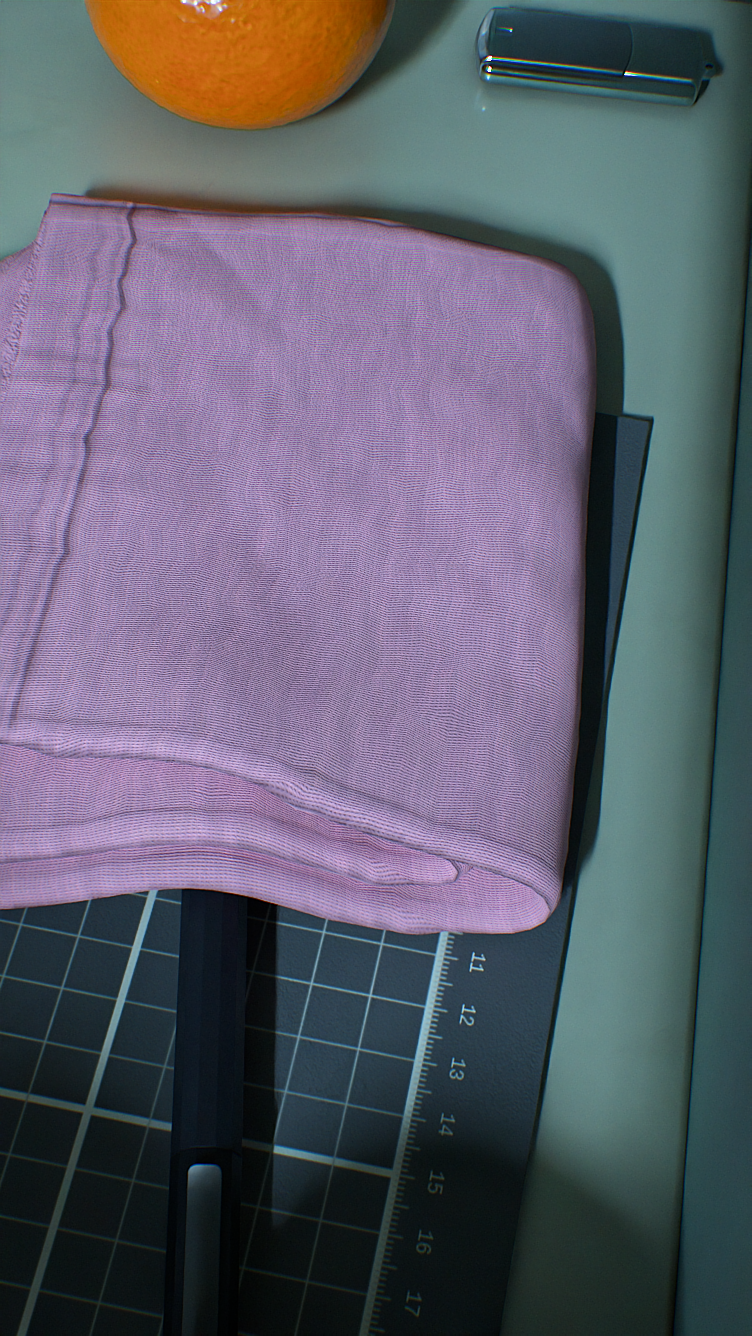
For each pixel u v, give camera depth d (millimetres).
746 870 324
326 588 375
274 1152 330
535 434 395
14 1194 324
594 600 397
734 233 460
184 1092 325
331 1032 343
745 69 492
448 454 393
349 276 421
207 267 422
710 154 474
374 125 474
